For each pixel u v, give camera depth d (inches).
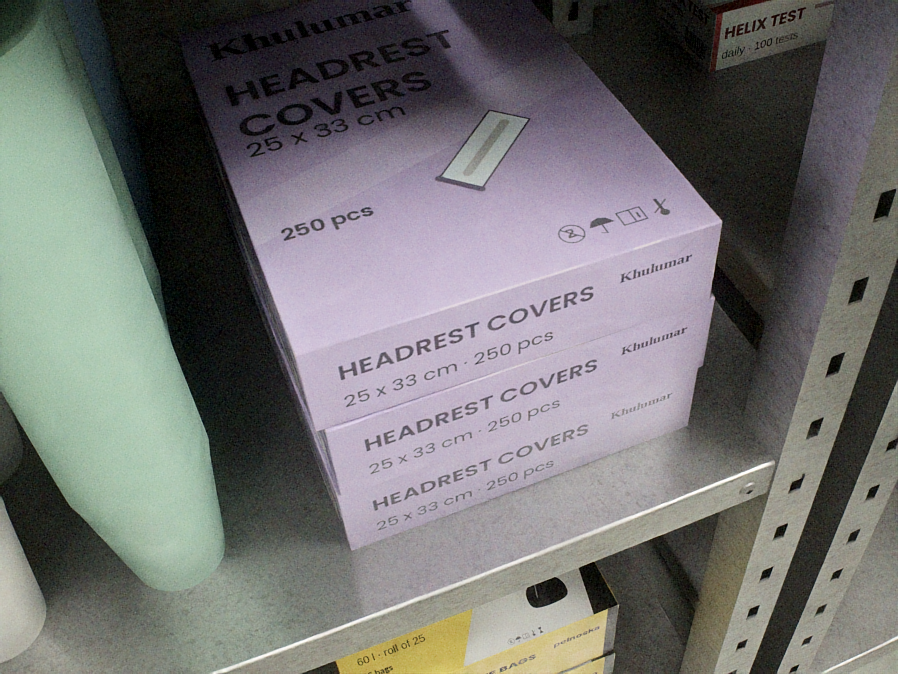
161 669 19.10
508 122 19.82
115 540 18.32
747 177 27.46
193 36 22.57
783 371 19.96
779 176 27.43
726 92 30.03
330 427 17.70
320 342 16.33
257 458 22.23
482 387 18.43
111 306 14.57
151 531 18.04
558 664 30.71
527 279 17.00
